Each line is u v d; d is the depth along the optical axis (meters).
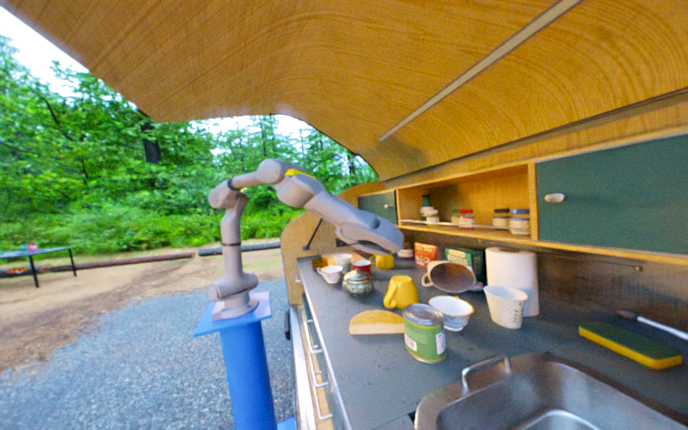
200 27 0.556
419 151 0.913
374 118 0.878
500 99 0.546
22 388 1.063
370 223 0.344
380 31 0.530
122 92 0.728
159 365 1.177
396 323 0.445
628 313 0.313
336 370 0.347
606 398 0.292
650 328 0.408
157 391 1.001
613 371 0.316
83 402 0.961
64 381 1.095
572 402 0.322
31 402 0.976
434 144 0.822
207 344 1.346
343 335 0.442
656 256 0.275
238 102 0.945
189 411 0.889
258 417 0.524
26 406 0.956
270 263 3.406
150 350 1.316
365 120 0.919
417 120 0.774
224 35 0.595
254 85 0.849
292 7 0.543
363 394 0.300
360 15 0.515
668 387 0.286
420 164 0.958
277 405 0.895
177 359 1.219
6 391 1.049
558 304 0.523
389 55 0.581
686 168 0.250
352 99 0.825
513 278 0.478
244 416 0.512
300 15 0.563
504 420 0.303
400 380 0.321
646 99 0.376
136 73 0.660
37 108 5.965
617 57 0.370
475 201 0.739
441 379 0.318
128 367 1.174
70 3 0.441
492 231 0.571
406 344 0.386
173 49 0.604
